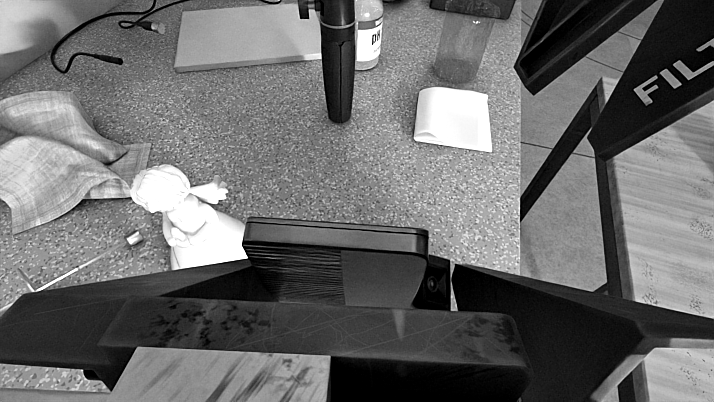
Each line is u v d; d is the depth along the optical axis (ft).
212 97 1.609
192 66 1.702
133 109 1.542
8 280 1.062
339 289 0.369
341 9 1.130
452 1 2.126
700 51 0.349
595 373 0.195
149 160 1.368
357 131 1.508
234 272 0.282
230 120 1.521
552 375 0.237
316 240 0.296
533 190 2.423
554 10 0.355
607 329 0.188
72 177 1.192
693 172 1.407
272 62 1.779
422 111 1.527
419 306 0.429
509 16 2.126
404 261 0.302
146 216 1.215
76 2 1.873
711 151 1.484
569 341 0.220
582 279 4.373
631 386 0.989
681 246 1.197
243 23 1.948
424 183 1.348
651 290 1.096
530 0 8.962
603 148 0.386
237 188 1.302
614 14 0.286
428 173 1.379
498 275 0.351
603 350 0.190
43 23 1.746
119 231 1.176
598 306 0.205
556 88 6.744
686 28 0.373
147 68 1.724
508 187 1.350
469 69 1.816
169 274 0.252
